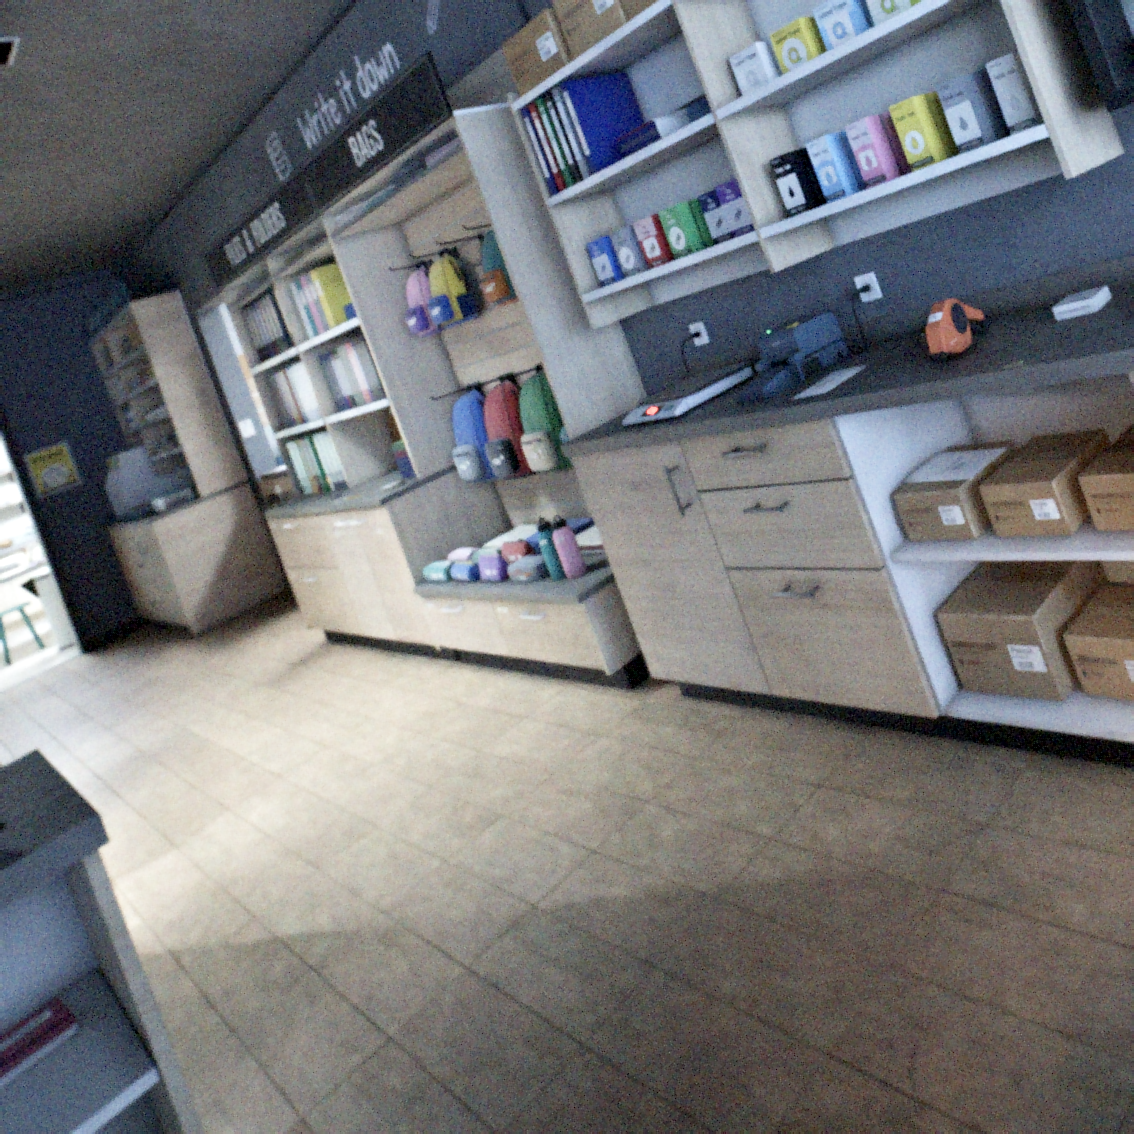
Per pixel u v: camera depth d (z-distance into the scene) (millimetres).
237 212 5766
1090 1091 1310
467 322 4117
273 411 5258
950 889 1767
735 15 2612
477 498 4247
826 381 2292
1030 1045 1408
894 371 2148
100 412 7812
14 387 7471
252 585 6775
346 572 4489
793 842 2064
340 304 4479
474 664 3918
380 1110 1738
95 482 7673
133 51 4012
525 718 3211
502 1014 1868
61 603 7620
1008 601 2115
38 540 7442
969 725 2175
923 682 2148
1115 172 2094
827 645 2331
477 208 3829
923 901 1762
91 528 7582
